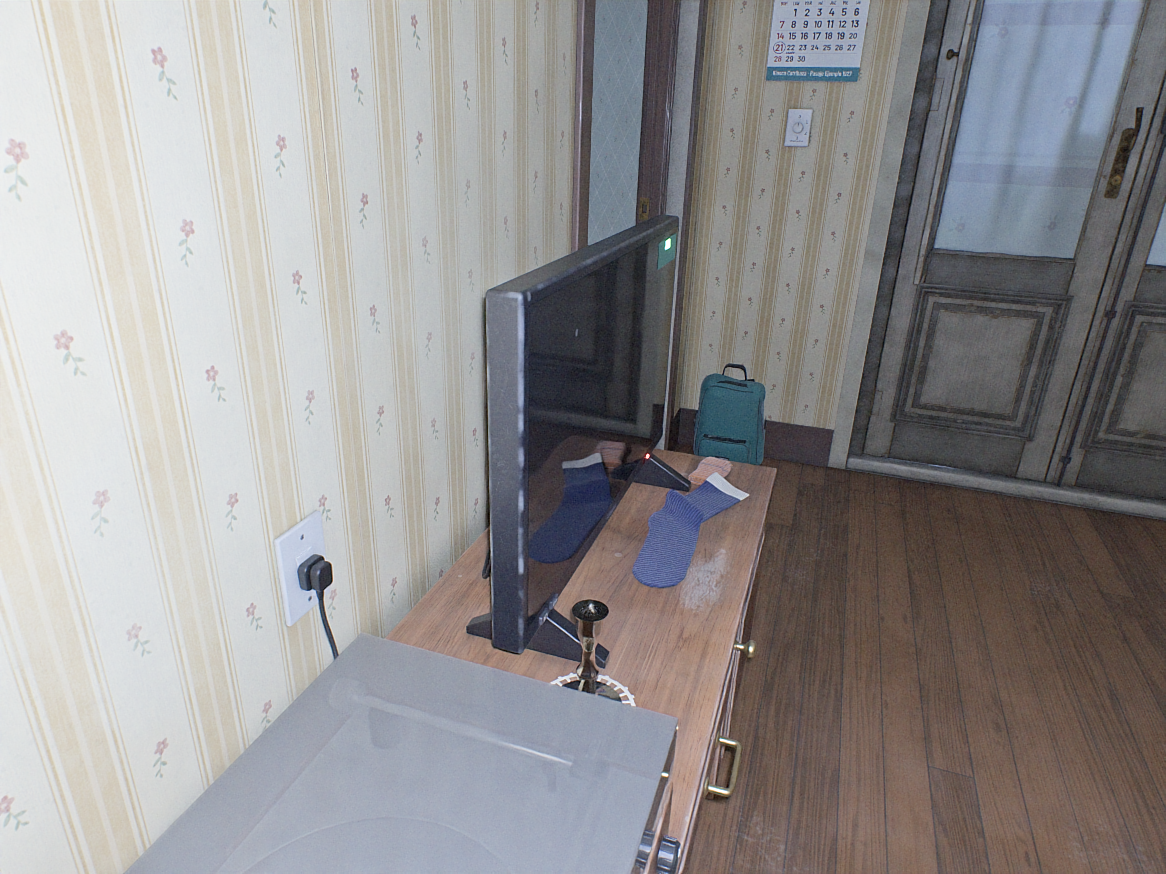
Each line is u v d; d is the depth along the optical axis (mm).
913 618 2097
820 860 1399
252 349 747
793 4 2486
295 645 887
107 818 666
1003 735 1701
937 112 2502
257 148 712
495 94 1152
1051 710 1779
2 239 509
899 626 2062
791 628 2040
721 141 2714
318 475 879
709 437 2830
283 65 728
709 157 2747
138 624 666
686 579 1174
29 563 562
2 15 488
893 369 2839
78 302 567
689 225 2659
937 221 2542
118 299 598
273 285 761
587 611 872
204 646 747
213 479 724
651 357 1323
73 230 555
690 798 795
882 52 2456
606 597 1124
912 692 1822
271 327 767
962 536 2527
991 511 2698
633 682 956
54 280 547
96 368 589
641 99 2754
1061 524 2624
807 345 2869
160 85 605
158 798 720
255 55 693
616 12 2678
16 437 538
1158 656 1974
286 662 876
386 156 910
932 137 2532
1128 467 2691
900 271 2711
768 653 1941
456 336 1152
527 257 1366
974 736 1696
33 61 510
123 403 617
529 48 1240
